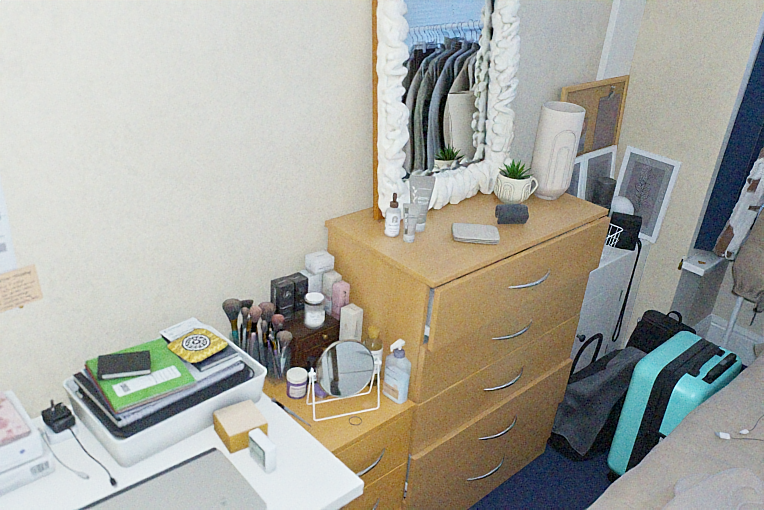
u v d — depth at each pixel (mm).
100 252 1531
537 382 2307
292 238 1909
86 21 1324
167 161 1557
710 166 2634
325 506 1395
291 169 1811
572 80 2563
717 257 2848
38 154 1359
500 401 2203
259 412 1549
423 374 1829
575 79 2575
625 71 2745
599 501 1656
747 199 2537
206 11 1482
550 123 2099
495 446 2274
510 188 2116
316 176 1881
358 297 1938
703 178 2665
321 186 1908
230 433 1482
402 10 1752
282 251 1902
